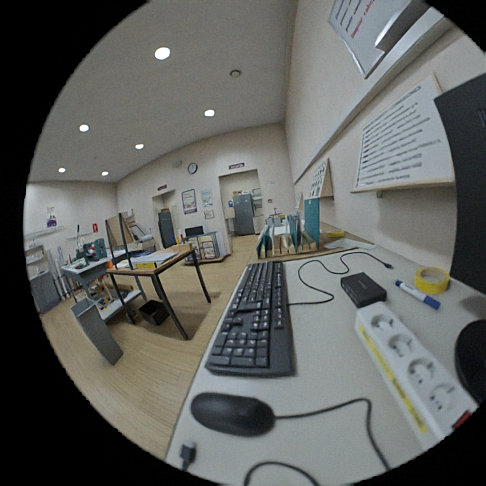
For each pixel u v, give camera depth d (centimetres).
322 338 21.0
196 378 12.3
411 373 7.6
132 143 190.9
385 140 35.7
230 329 23.0
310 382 12.9
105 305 85.6
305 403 9.6
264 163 348.8
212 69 116.5
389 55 16.5
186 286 217.6
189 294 191.3
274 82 178.5
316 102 95.6
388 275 35.1
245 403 8.5
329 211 125.6
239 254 384.1
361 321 18.9
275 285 38.1
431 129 17.4
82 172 118.8
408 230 40.2
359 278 33.3
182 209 352.4
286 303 33.1
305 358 17.3
